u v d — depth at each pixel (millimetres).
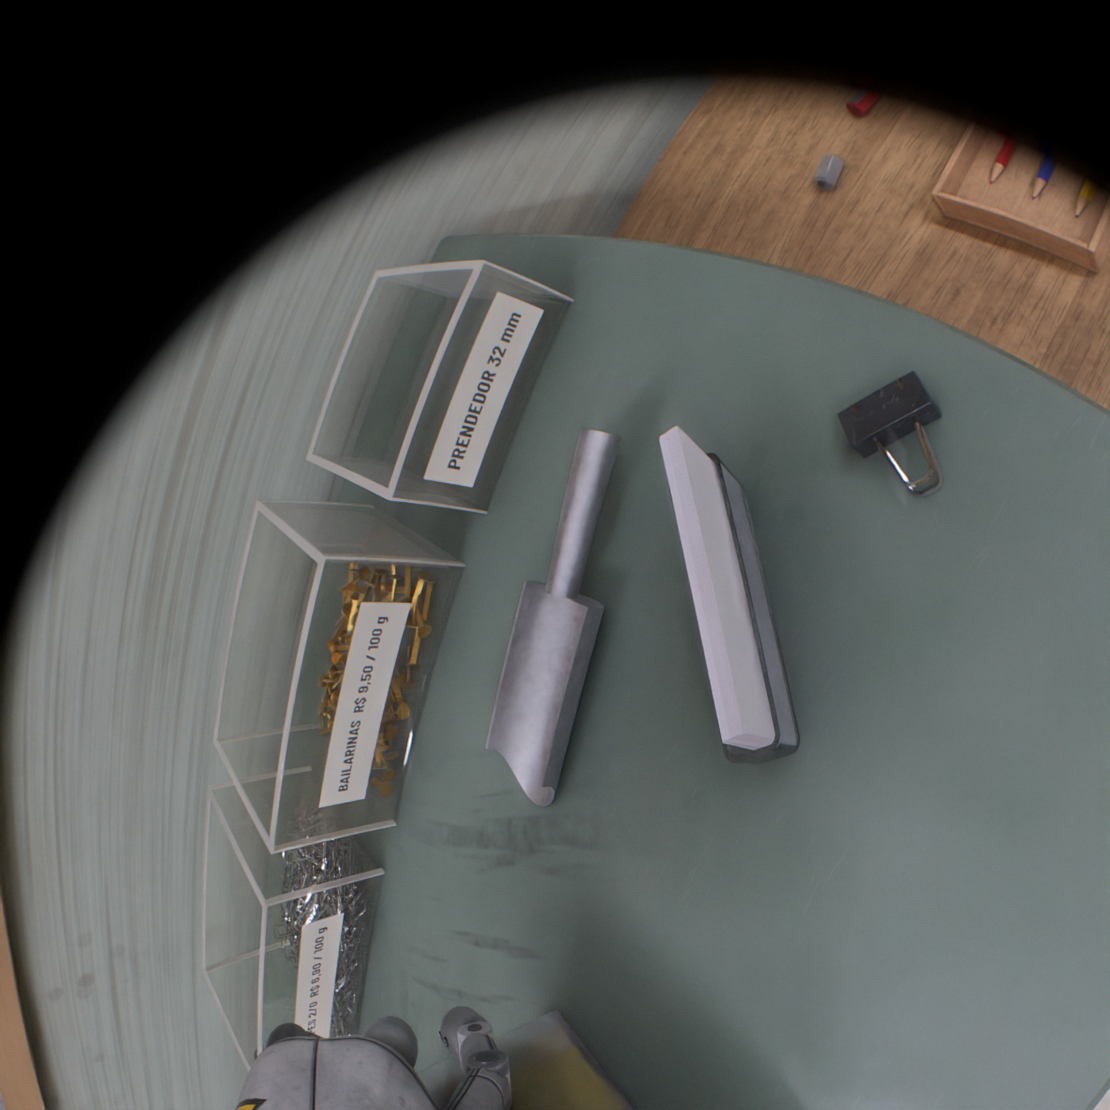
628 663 277
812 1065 272
